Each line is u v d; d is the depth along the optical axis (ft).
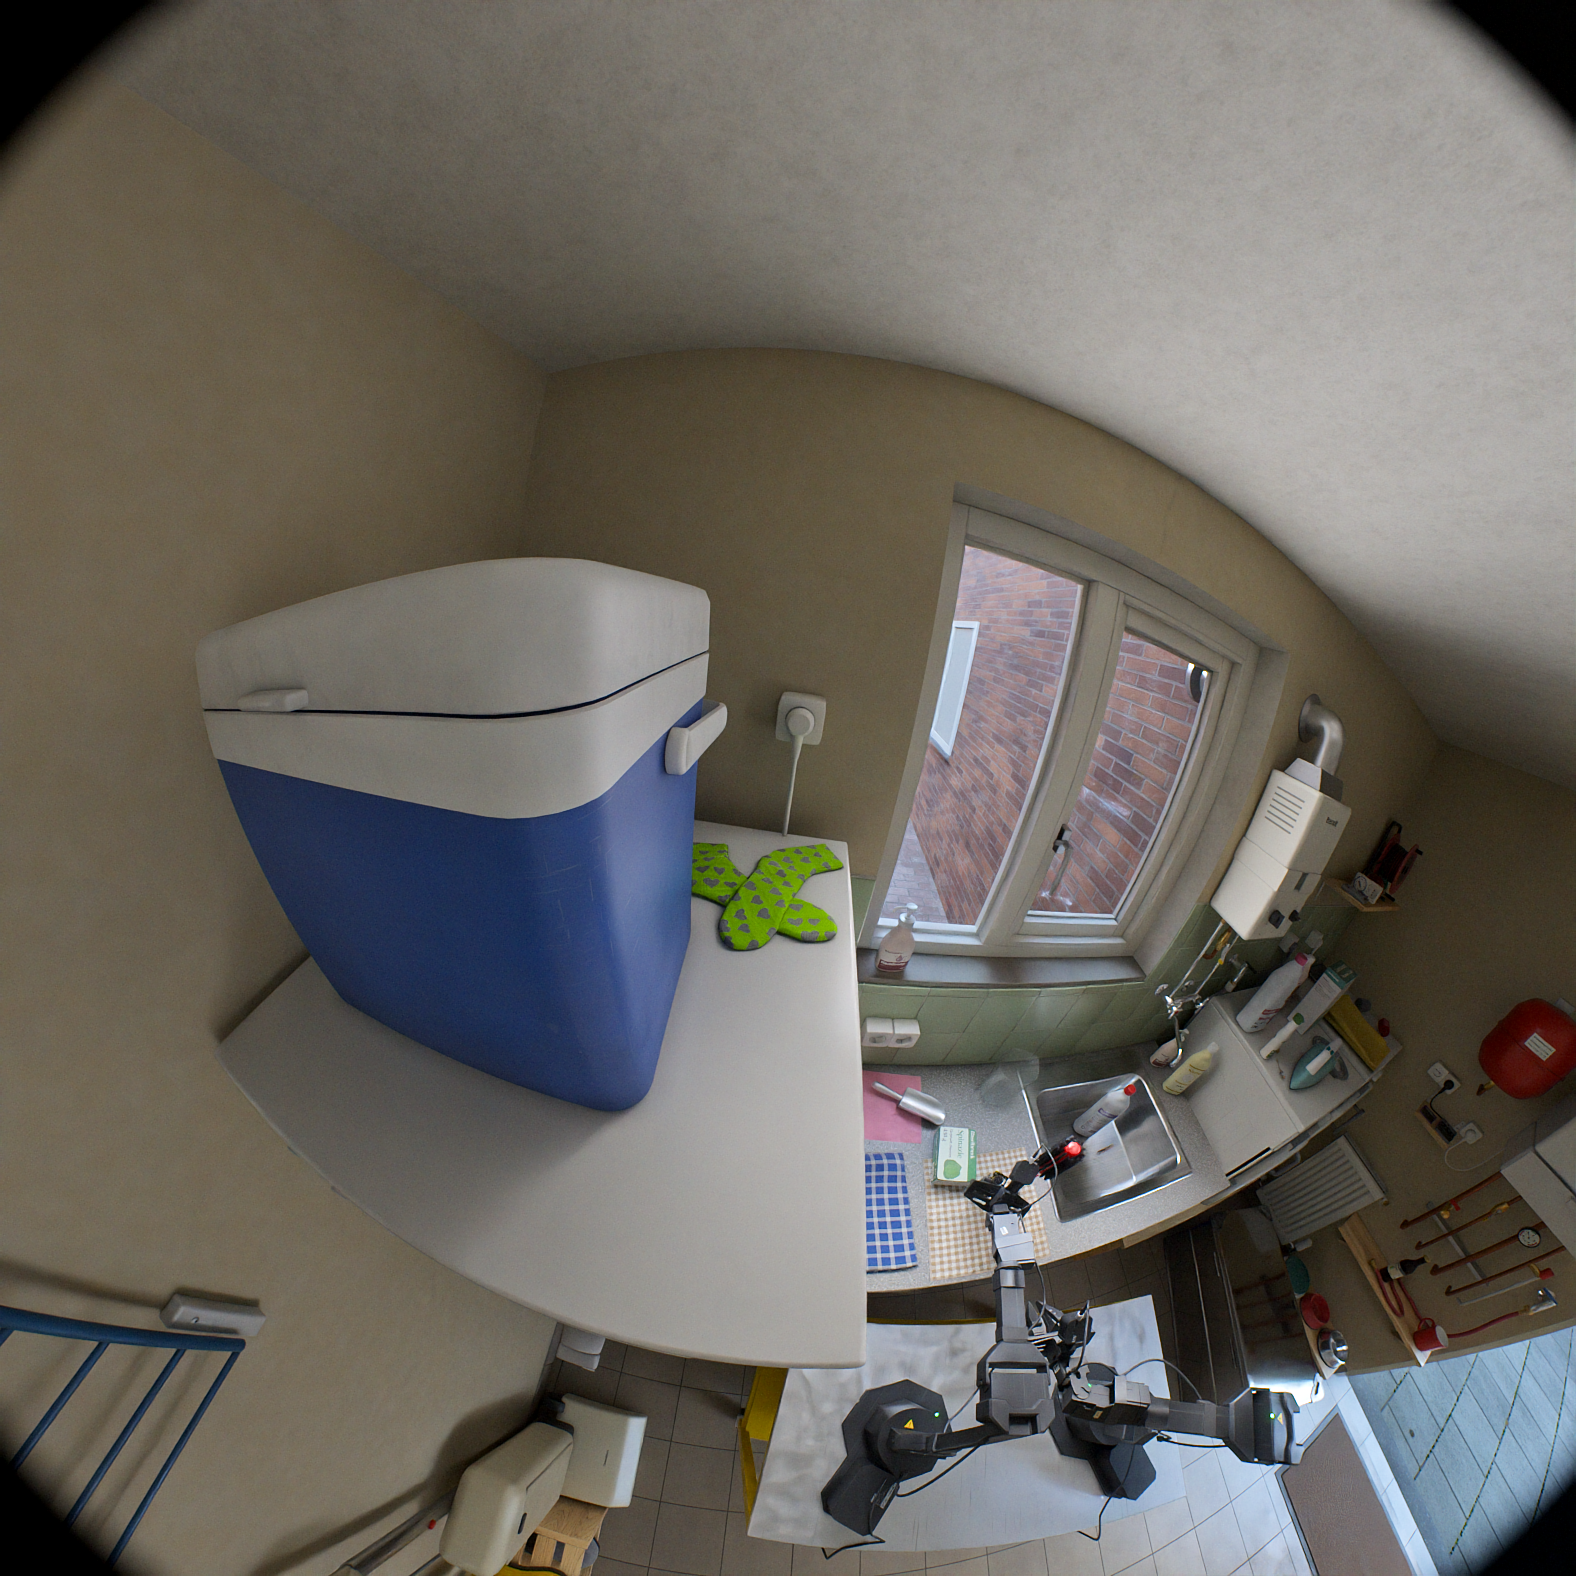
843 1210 0.613
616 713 0.482
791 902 1.612
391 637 0.299
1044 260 0.415
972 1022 2.952
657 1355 1.611
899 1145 2.482
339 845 0.417
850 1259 0.502
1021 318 0.716
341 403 0.415
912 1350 1.048
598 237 0.438
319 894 0.476
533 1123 0.662
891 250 0.547
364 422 0.537
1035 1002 2.847
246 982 0.487
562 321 0.845
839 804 2.236
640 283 0.712
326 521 0.599
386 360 0.456
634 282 0.701
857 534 1.671
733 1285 0.431
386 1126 0.473
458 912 0.461
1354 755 1.659
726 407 1.405
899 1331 1.192
